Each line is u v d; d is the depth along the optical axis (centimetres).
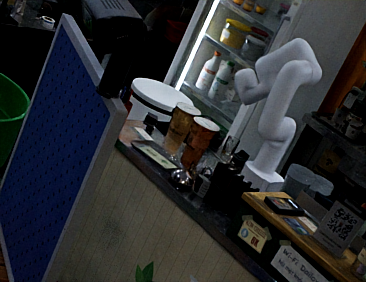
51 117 195.6
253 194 245.8
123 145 284.7
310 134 495.3
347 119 458.9
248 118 435.5
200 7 452.6
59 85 194.7
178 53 466.1
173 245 270.2
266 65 278.8
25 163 208.2
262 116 271.6
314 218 247.7
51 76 201.9
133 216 284.0
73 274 309.7
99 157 162.8
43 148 196.8
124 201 287.1
